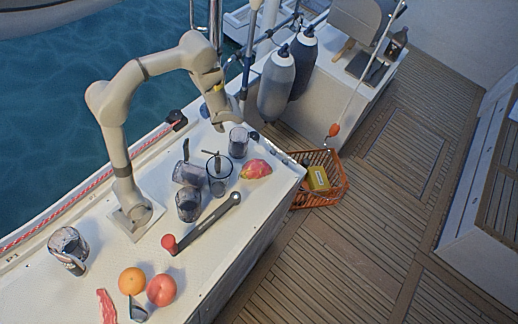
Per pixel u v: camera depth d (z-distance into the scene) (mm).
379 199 2190
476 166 2218
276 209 1103
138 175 1035
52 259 839
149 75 592
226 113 838
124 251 888
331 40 2109
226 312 1609
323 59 1970
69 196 941
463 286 1923
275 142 2319
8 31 1332
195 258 914
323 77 1951
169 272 879
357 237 1990
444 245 1925
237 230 985
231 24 4042
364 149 2438
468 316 1821
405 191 2272
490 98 2902
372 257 1930
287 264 1809
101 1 1539
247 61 1099
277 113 1713
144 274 822
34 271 817
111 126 592
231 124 1234
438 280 1916
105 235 903
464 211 1944
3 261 837
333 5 1758
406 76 3108
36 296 788
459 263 1926
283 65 1485
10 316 765
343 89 1907
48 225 899
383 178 2305
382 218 2105
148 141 1076
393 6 1736
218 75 713
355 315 1713
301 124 2335
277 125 2421
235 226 991
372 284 1831
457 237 1823
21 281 802
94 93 567
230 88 1672
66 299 792
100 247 881
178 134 1183
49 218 867
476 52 3124
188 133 1225
